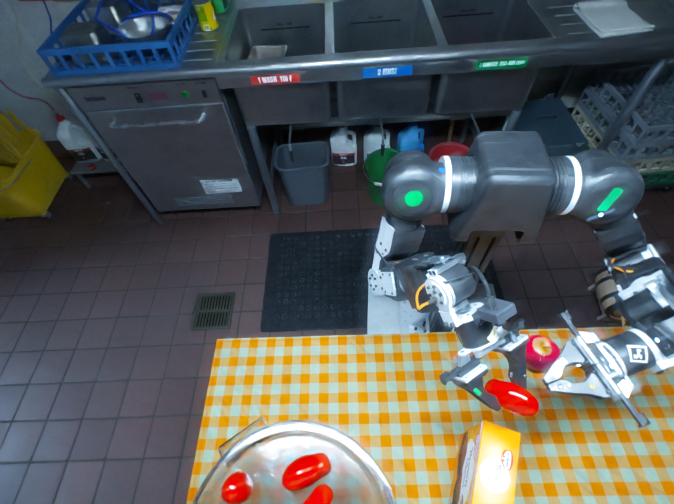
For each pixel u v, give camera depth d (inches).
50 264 80.24
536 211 22.79
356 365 33.89
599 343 20.89
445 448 29.65
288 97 60.24
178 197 78.30
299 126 76.18
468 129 96.15
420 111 63.12
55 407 62.65
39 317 72.85
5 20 71.91
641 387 31.41
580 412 30.58
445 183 22.73
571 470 28.31
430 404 31.60
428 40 59.74
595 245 74.97
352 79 55.26
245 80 54.98
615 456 28.67
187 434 59.03
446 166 22.93
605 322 65.63
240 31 65.41
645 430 29.56
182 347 67.52
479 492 22.06
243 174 73.20
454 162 23.07
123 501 54.30
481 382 20.94
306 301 71.22
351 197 86.44
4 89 83.84
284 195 88.07
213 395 33.08
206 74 53.91
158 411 61.30
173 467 56.46
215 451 30.48
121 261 79.59
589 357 20.64
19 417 62.06
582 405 30.87
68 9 70.58
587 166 22.53
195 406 61.43
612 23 53.91
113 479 56.00
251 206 86.64
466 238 25.60
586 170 22.22
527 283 70.93
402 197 23.17
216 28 61.36
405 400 31.90
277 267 76.11
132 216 87.00
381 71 54.31
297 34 69.05
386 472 28.94
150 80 54.54
